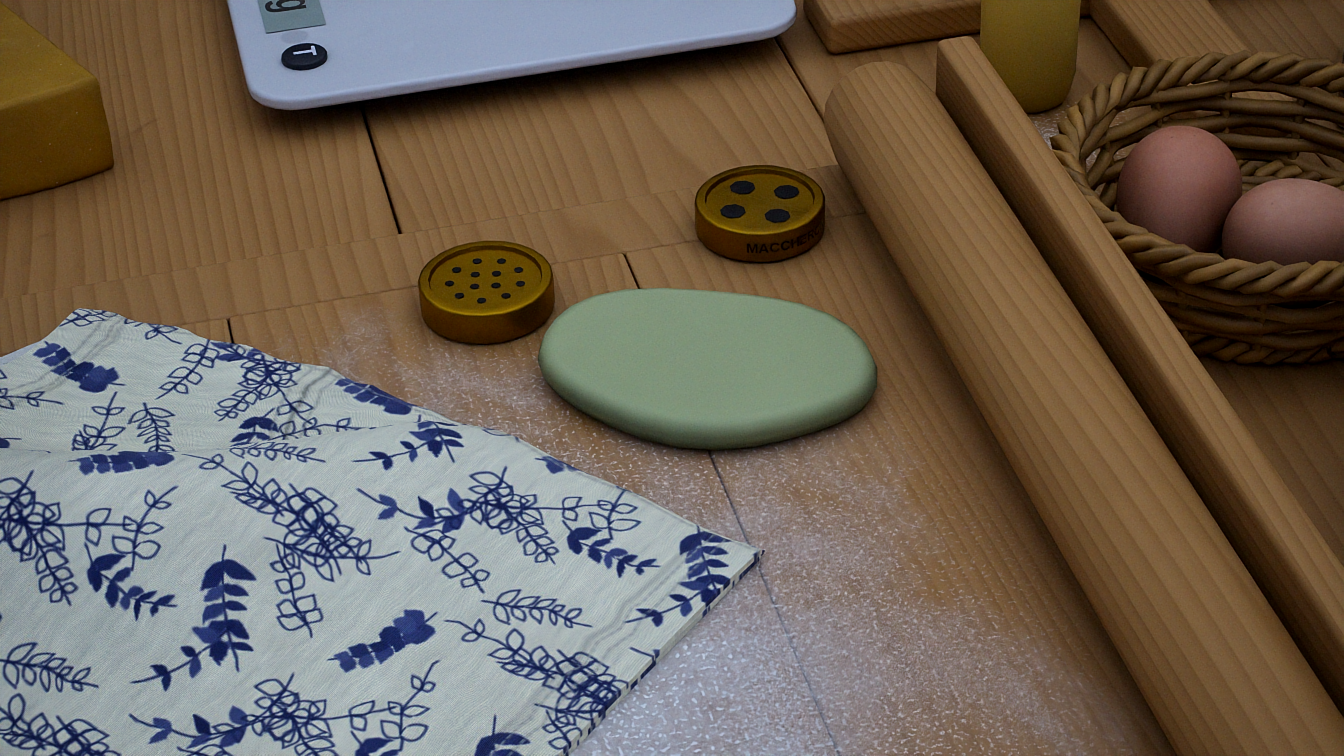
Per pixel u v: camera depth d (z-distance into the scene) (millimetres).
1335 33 1084
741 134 1035
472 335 887
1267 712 679
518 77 1064
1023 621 771
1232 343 900
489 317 882
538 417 857
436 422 830
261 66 1053
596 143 1033
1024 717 739
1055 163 885
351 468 805
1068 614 773
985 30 1029
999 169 908
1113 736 732
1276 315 880
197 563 769
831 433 845
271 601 768
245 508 786
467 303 890
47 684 751
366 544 788
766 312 877
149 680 750
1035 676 753
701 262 925
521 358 883
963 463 831
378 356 887
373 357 886
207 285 924
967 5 1082
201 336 899
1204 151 920
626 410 840
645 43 1058
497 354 885
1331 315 879
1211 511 770
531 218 951
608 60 1056
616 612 772
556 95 1063
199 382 870
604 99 1060
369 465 807
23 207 1010
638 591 779
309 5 1092
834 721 741
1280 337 889
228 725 739
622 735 738
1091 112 949
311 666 756
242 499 788
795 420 836
